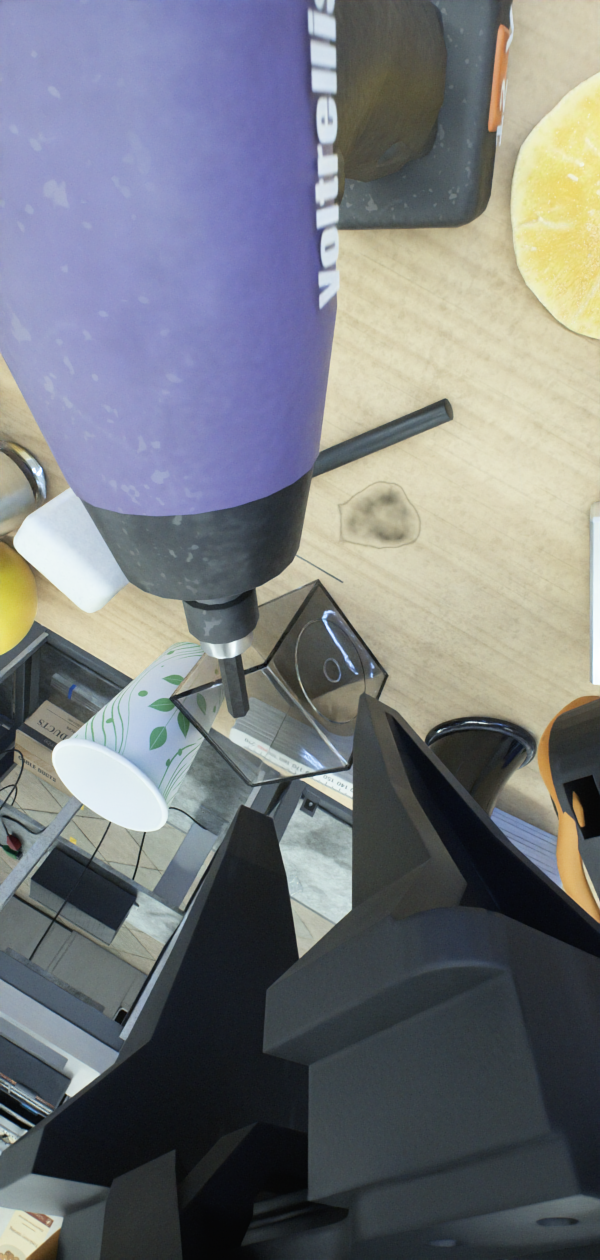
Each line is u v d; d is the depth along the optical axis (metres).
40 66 0.062
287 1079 0.128
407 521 0.303
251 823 0.159
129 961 3.701
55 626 0.478
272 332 0.083
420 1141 0.050
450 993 0.054
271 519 0.107
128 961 3.709
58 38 0.061
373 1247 0.054
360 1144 0.055
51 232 0.072
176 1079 0.116
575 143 0.192
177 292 0.075
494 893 0.105
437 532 0.301
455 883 0.075
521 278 0.225
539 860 0.386
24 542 0.343
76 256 0.072
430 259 0.232
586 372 0.235
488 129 0.183
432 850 0.081
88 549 0.347
